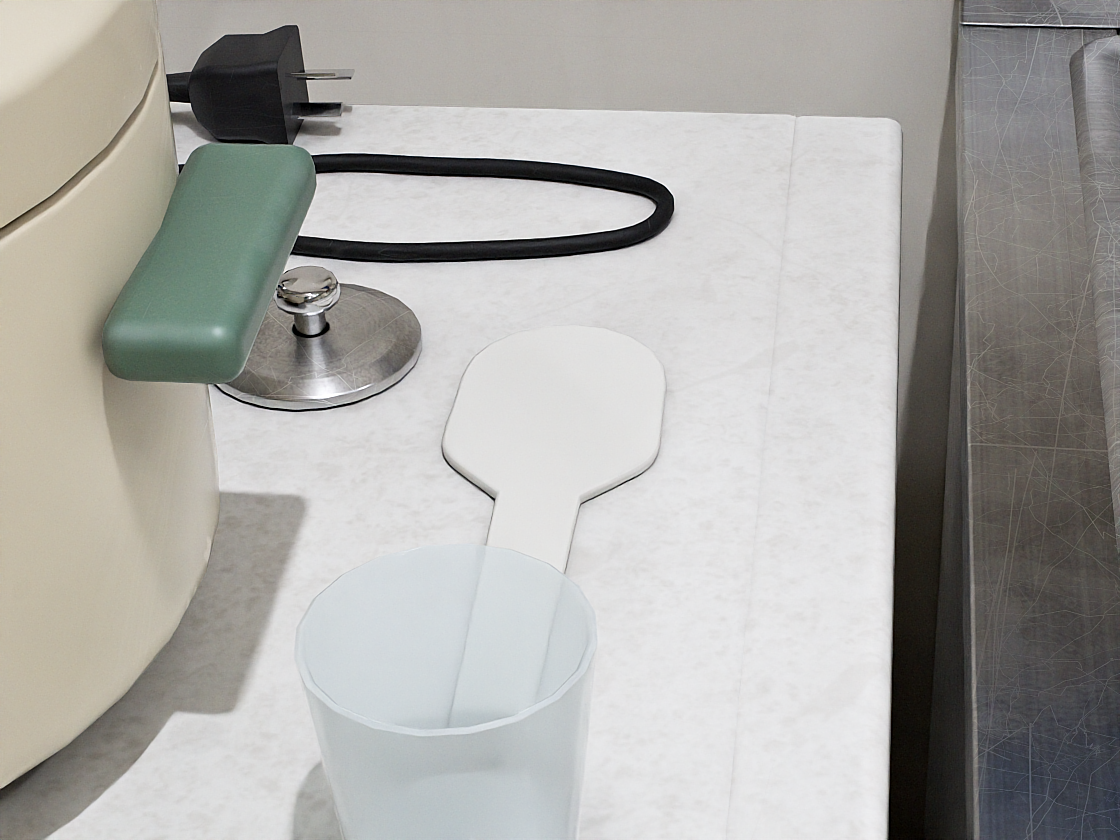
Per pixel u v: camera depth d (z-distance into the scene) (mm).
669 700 646
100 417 568
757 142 891
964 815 771
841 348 779
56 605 572
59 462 559
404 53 1012
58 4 533
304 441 748
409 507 719
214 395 770
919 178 1016
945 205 1022
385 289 818
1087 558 688
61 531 566
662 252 831
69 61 529
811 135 894
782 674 652
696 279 816
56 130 529
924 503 1105
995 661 653
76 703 589
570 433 739
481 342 789
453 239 843
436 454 740
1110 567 684
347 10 1005
